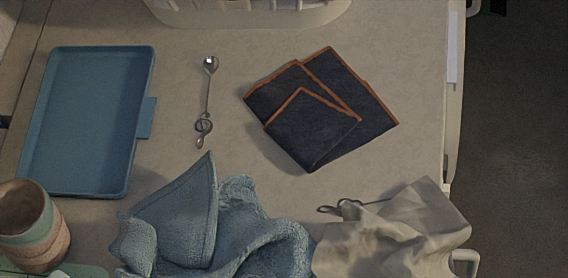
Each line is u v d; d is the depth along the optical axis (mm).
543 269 1809
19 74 1097
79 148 1022
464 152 1979
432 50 1037
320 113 998
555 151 1951
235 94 1038
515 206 1893
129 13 1126
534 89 2044
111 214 973
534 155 1953
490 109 2030
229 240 899
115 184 990
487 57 2107
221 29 1093
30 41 1124
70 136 1032
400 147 974
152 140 1018
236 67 1059
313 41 1065
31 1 1163
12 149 1037
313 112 1000
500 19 2163
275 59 1058
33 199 924
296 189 962
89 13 1136
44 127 1044
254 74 1050
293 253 877
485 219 1886
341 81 1026
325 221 938
